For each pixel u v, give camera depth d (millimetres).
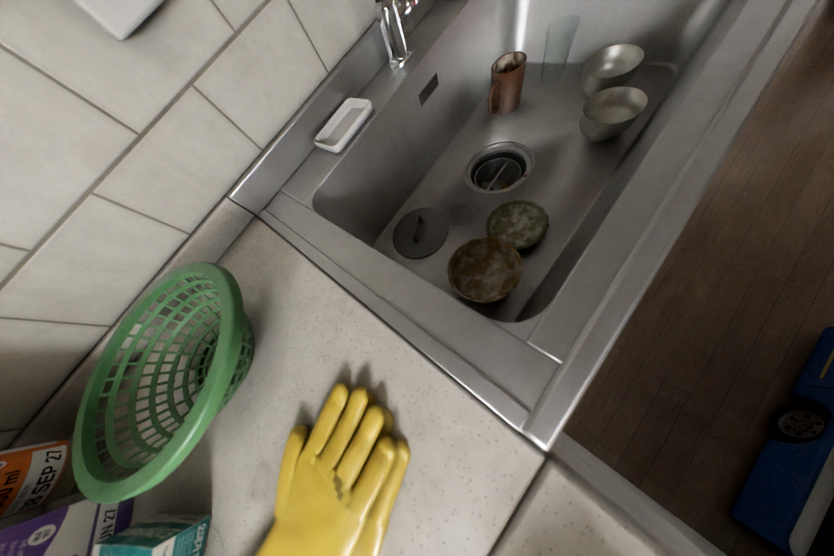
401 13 366
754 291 751
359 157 400
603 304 177
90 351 328
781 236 775
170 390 284
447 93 482
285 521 187
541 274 388
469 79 512
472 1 417
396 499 178
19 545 202
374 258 275
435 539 161
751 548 586
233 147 335
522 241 411
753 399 671
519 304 383
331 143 396
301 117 373
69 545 221
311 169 394
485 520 156
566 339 179
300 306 285
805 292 711
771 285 742
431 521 166
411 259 491
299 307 285
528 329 191
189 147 301
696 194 181
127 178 275
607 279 184
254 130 343
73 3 201
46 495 264
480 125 560
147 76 250
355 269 280
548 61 551
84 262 282
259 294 321
